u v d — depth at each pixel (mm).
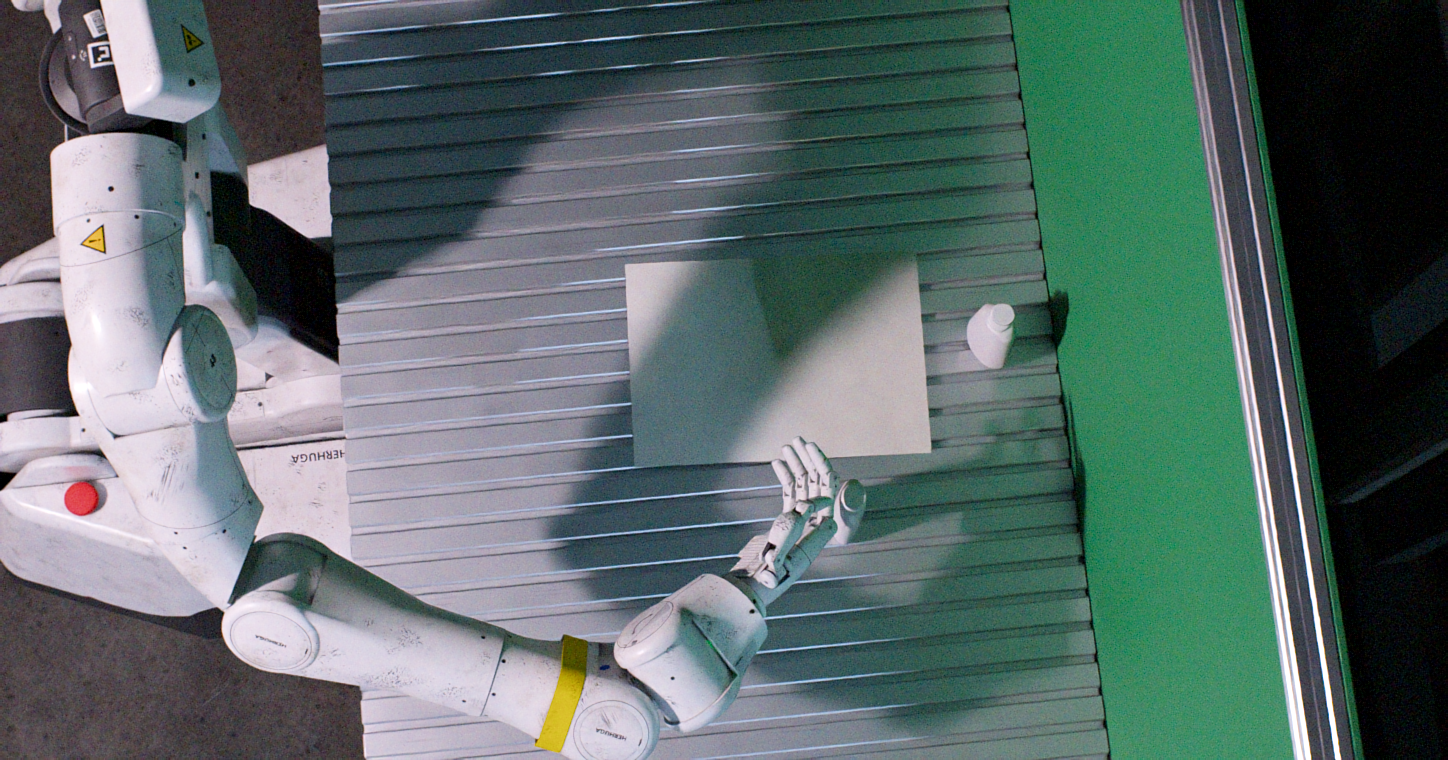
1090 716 2145
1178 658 1815
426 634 1875
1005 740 2138
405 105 2272
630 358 2217
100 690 2929
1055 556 2179
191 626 2852
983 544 2180
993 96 2291
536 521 2179
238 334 2156
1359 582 1849
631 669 1895
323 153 2702
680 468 2205
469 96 2275
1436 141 1733
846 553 2189
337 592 1863
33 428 2530
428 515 2179
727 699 1899
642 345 2220
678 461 2194
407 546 2172
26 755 2909
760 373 2215
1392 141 1833
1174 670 1833
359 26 2291
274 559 1869
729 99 2278
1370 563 1852
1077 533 2184
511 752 2142
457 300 2240
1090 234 2008
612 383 2211
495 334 2220
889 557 2176
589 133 2281
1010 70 2302
